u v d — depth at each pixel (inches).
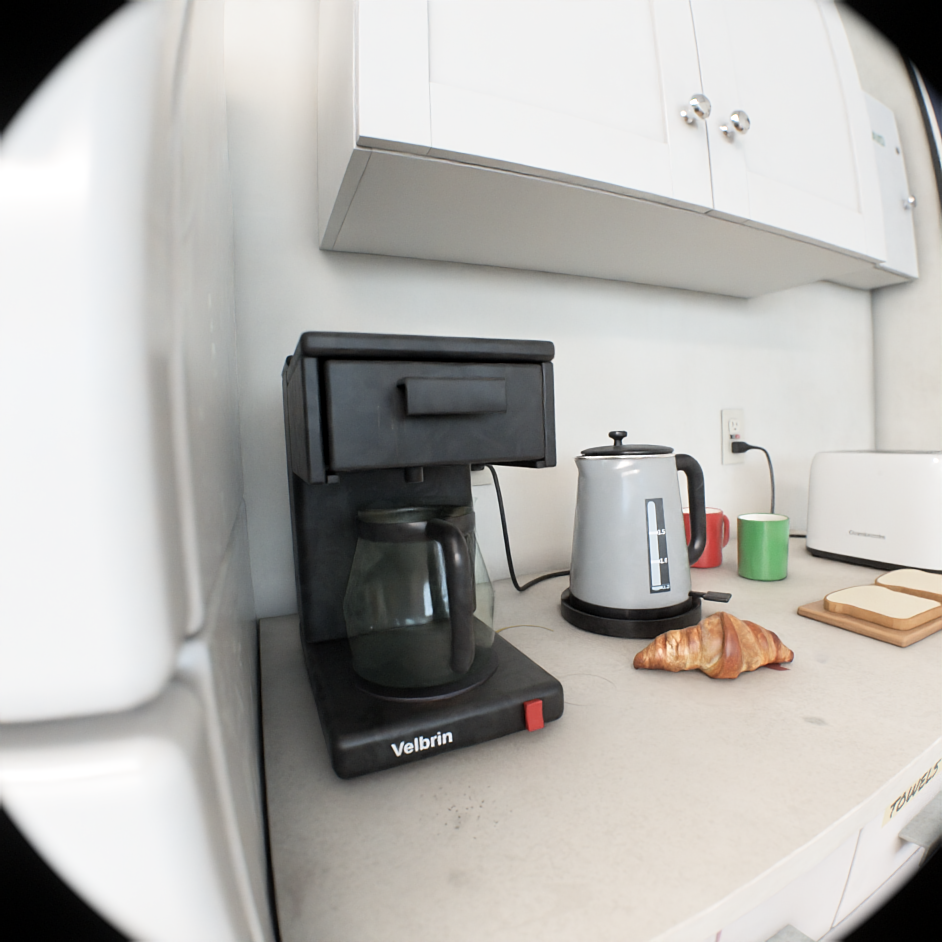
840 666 18.63
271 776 13.93
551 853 10.91
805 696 16.77
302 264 27.86
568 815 12.14
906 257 43.72
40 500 3.61
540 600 29.07
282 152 27.02
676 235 27.96
